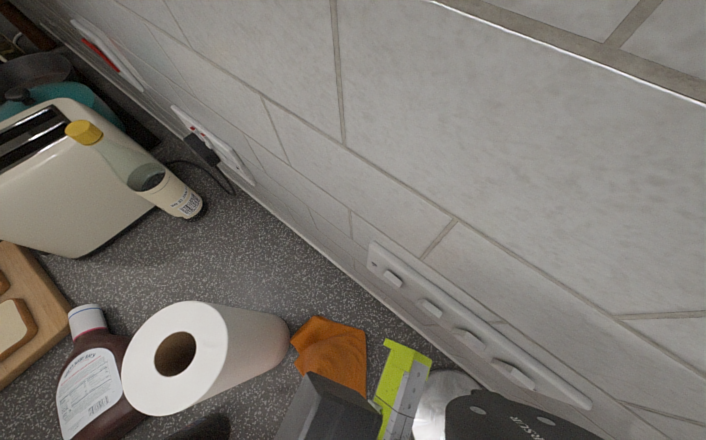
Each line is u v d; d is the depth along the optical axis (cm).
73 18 37.6
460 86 6.8
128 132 63.2
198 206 50.5
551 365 16.9
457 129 7.9
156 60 24.8
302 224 40.9
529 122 6.3
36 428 37.5
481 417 9.0
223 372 22.3
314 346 37.0
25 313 41.9
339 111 11.2
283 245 50.6
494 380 33.2
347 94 10.0
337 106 11.0
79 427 32.2
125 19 21.5
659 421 13.1
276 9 9.1
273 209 50.5
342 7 7.3
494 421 8.9
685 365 9.0
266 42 11.0
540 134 6.4
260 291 46.6
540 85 5.6
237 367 24.8
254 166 31.7
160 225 52.5
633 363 10.9
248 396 39.4
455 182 9.7
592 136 5.7
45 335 41.2
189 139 36.4
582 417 20.8
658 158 5.2
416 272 20.4
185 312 23.7
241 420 38.1
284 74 11.9
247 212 53.9
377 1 6.5
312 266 48.7
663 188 5.5
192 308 23.9
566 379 17.0
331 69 9.6
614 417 16.5
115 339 38.8
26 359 39.8
